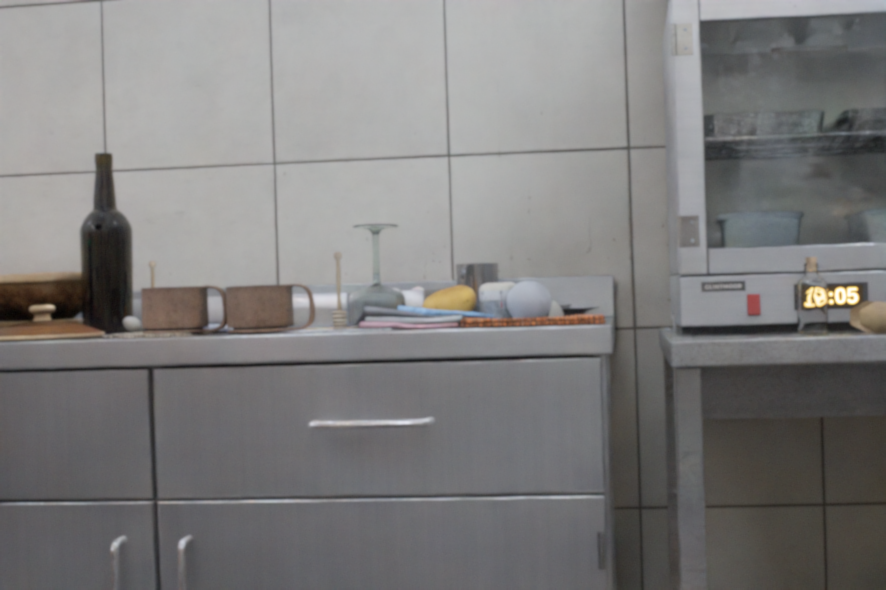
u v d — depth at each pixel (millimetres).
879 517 2400
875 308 1860
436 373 1993
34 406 2064
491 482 1984
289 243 2520
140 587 2046
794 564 2417
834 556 2409
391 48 2496
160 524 2042
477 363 1986
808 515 2414
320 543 2014
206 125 2536
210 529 2033
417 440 1996
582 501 1969
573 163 2458
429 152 2489
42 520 2064
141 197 2551
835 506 2408
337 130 2508
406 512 1999
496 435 1983
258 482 2024
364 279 2504
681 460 1854
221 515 2031
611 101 2450
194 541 2036
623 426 2451
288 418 2019
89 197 2564
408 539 1999
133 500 2059
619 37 2448
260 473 2024
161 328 2086
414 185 2492
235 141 2530
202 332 2147
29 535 2066
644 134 2443
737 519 2428
